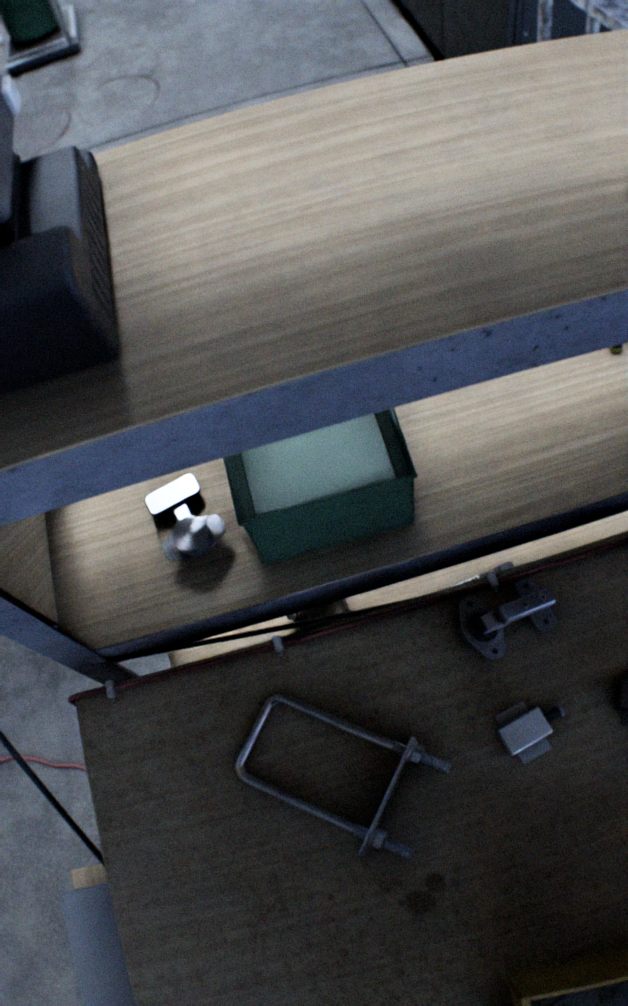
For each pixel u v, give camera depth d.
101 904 0.740
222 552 0.684
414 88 0.457
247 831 0.597
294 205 0.421
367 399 0.404
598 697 0.607
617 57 0.454
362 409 0.412
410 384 0.401
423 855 0.572
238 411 0.381
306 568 0.668
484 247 0.391
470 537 0.661
